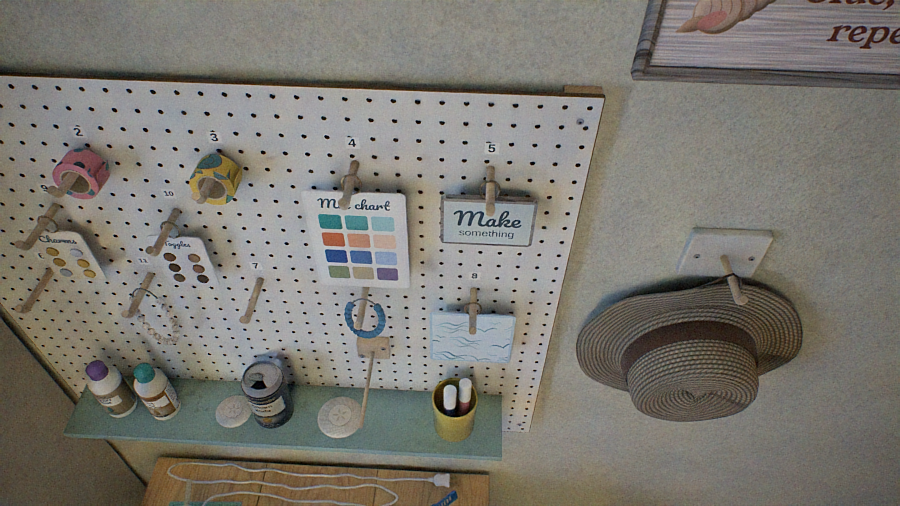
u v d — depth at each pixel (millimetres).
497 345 948
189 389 1119
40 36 667
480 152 721
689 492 1432
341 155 735
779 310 889
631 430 1232
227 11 635
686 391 932
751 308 882
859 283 883
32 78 680
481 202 731
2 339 1042
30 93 694
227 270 902
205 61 678
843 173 743
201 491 1359
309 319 979
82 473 1283
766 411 1152
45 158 763
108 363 1109
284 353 1055
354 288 917
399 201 741
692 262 849
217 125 713
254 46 662
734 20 605
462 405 1016
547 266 859
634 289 919
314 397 1110
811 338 982
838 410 1136
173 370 1115
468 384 978
